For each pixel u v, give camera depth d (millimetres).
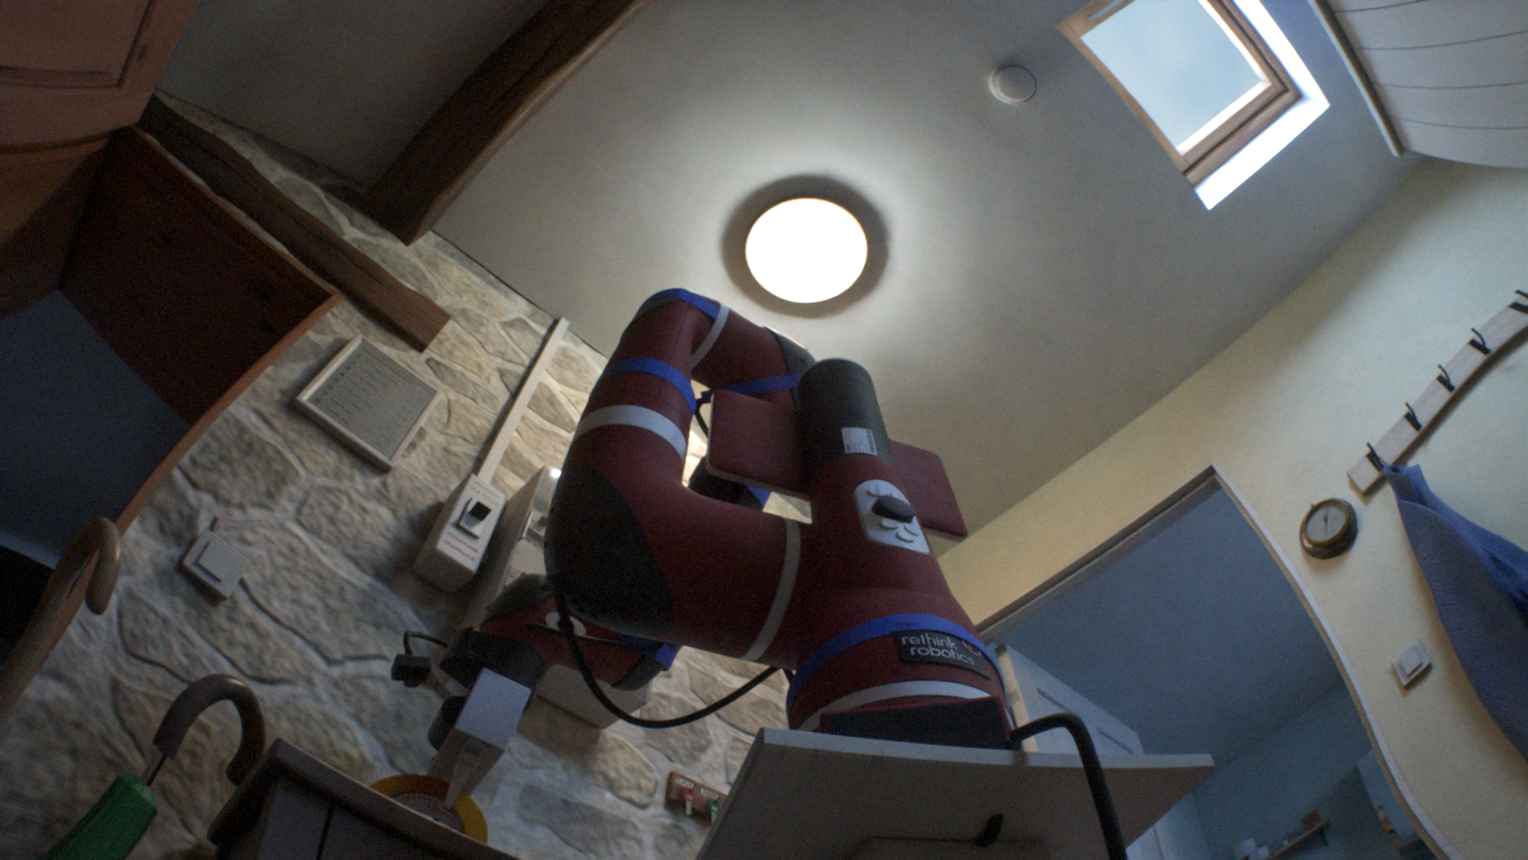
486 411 1558
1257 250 1863
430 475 1323
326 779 470
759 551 648
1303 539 1466
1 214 958
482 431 1499
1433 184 1535
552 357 1885
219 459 978
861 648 486
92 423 1919
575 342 2021
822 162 1790
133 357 1459
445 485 1333
